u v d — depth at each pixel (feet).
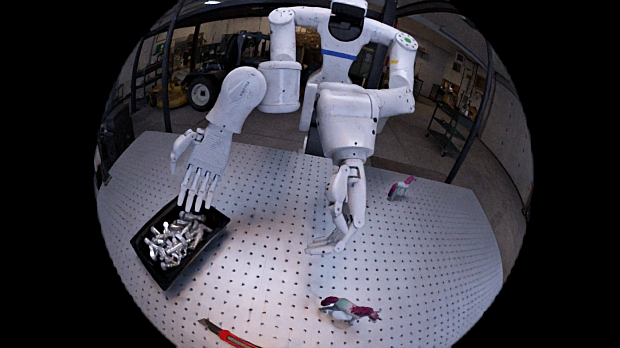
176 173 1.694
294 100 1.162
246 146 2.280
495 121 13.753
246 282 1.088
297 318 0.961
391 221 1.739
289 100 1.127
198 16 6.543
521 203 8.068
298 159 2.252
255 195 1.707
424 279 1.262
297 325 0.922
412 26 17.074
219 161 1.164
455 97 22.062
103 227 0.765
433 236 1.649
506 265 3.529
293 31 1.887
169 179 1.608
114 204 1.096
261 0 5.509
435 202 2.082
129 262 0.795
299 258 1.314
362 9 1.573
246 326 0.845
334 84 1.130
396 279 1.281
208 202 1.198
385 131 10.044
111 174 1.340
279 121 8.571
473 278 1.218
